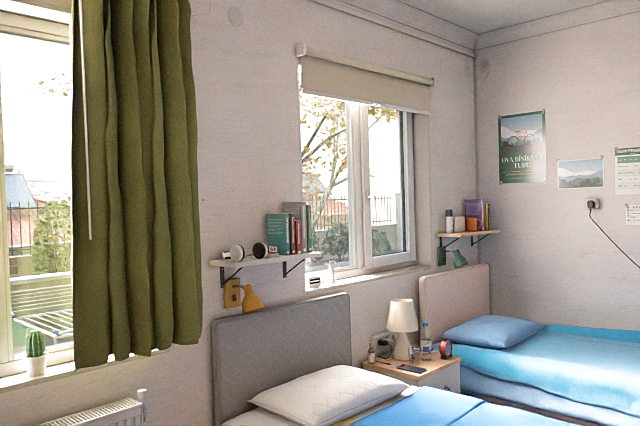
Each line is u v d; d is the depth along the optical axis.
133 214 1.962
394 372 2.939
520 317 3.947
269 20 2.646
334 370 2.612
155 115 2.020
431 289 3.506
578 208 3.636
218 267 2.421
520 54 3.872
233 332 2.411
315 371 2.785
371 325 3.208
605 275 3.534
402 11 3.382
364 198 3.324
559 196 3.720
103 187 1.893
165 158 2.111
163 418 2.221
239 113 2.510
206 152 2.378
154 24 2.020
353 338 3.089
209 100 2.391
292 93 2.754
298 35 2.787
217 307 2.416
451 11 3.496
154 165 2.021
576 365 2.862
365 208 3.330
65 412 1.940
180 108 2.100
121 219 1.968
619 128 3.443
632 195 3.406
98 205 1.881
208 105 2.387
